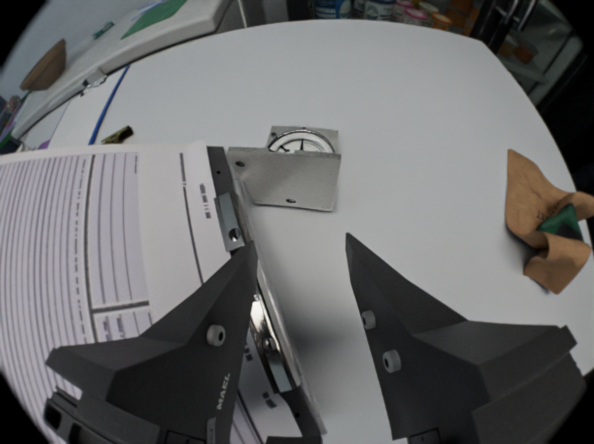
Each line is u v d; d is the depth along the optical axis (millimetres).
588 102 371
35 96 497
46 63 362
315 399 137
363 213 186
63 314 63
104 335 72
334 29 289
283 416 92
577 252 93
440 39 282
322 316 161
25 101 643
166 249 109
